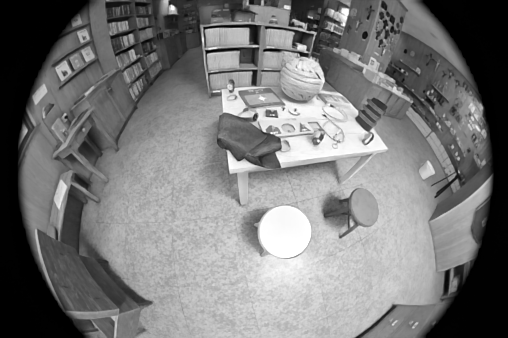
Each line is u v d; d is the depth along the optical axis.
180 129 1.303
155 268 0.638
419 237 0.742
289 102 0.738
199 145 1.197
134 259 0.632
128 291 0.478
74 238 0.462
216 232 0.827
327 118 0.690
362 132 0.667
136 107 1.538
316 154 0.538
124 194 0.879
